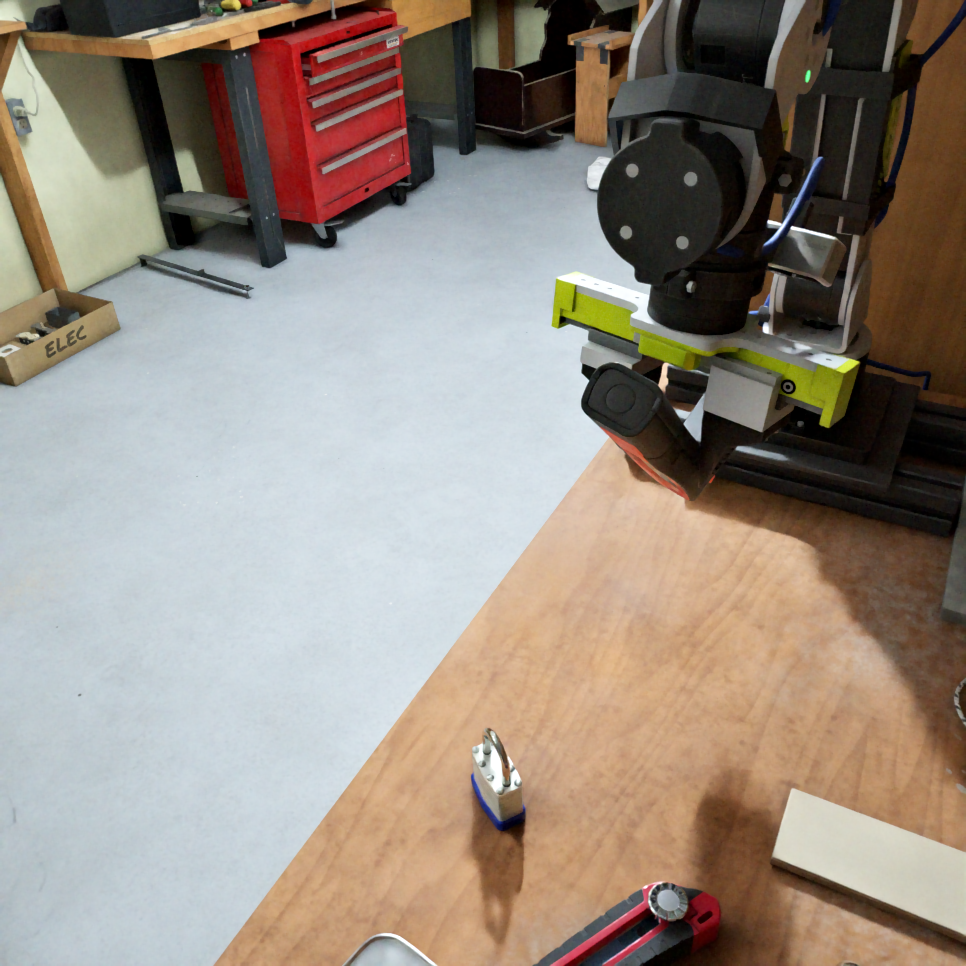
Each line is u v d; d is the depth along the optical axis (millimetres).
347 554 2028
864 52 625
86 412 2583
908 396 876
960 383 994
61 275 3099
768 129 400
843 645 681
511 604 732
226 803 1516
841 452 789
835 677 657
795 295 759
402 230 3662
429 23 3874
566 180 4092
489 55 5289
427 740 626
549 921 519
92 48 2751
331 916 526
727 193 401
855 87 636
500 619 718
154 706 1693
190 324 3027
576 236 3533
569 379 2627
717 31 424
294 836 1461
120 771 1577
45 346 2778
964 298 945
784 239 533
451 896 533
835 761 599
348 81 3365
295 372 2727
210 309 3118
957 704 627
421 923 521
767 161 412
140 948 1323
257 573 1988
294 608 1893
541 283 3184
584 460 2290
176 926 1348
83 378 2749
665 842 556
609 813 574
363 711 1664
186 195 3503
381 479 2258
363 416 2505
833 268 531
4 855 1454
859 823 552
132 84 3228
